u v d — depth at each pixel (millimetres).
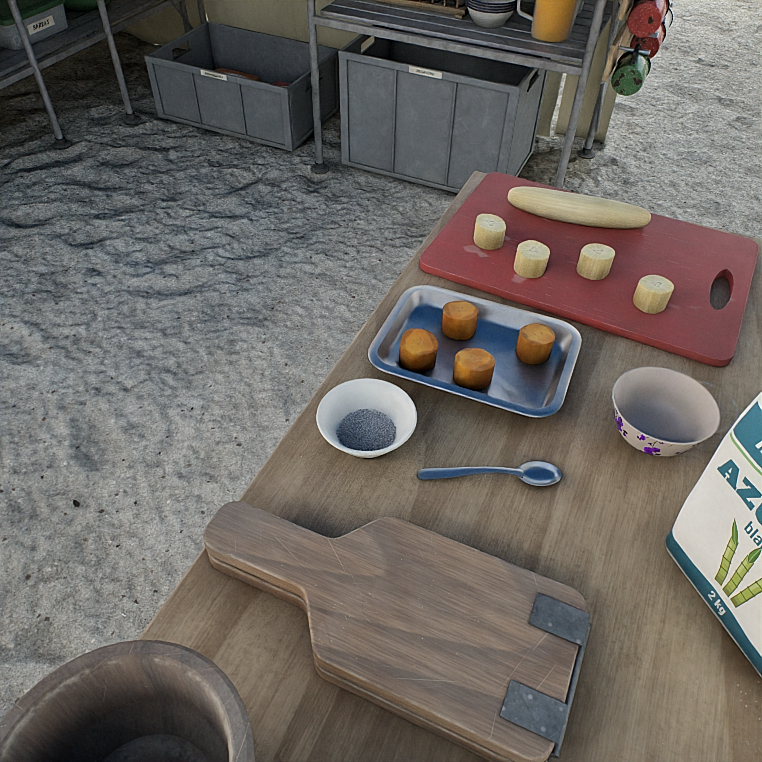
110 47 2440
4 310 1863
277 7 2759
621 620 543
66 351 1759
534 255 812
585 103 2527
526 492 625
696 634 537
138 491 1468
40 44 2370
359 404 680
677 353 755
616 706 498
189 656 392
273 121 2440
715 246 882
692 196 2355
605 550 586
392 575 521
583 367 740
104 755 424
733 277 837
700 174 2459
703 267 850
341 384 669
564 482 634
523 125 2241
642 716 494
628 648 528
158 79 2532
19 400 1640
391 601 507
